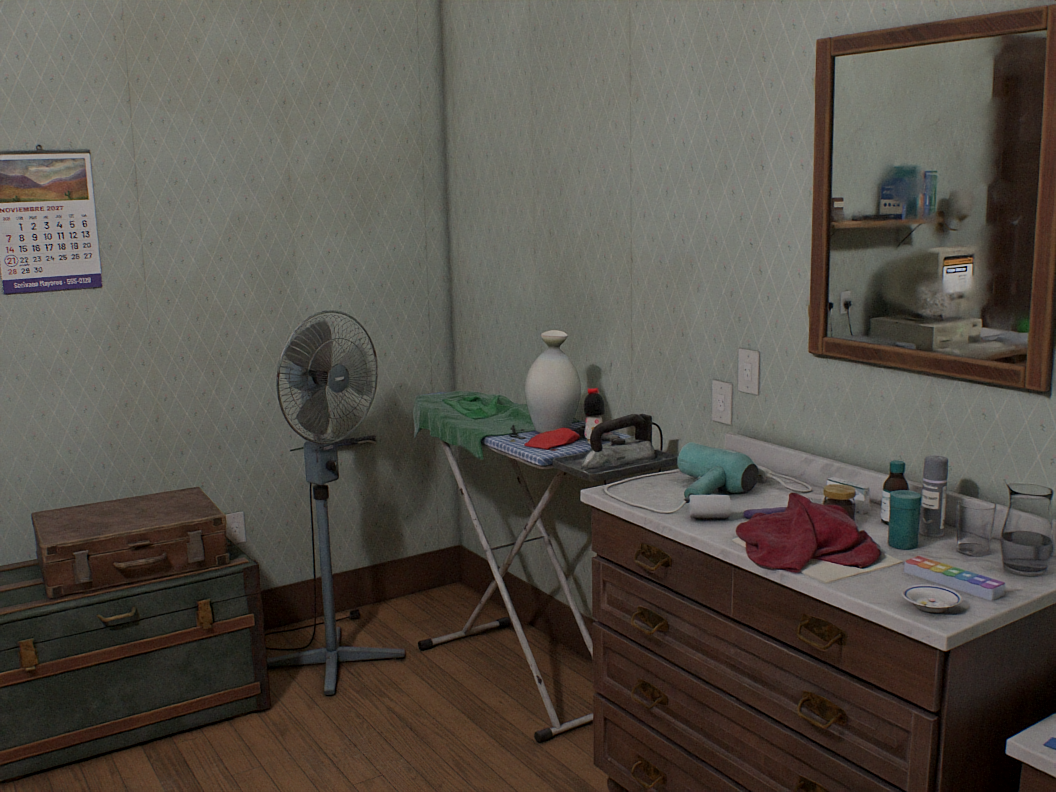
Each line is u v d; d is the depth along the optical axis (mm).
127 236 3372
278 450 3779
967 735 1798
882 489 2354
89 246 3307
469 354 4000
